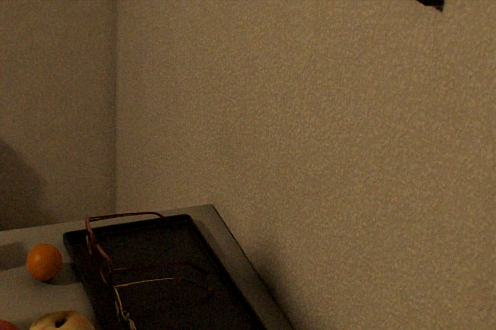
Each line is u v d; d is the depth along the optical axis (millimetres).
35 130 2118
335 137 1124
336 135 1121
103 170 2224
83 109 2136
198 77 1581
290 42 1216
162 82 1785
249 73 1362
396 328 1034
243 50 1374
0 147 2107
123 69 2058
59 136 2145
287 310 1323
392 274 1029
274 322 1311
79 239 1451
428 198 943
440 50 895
